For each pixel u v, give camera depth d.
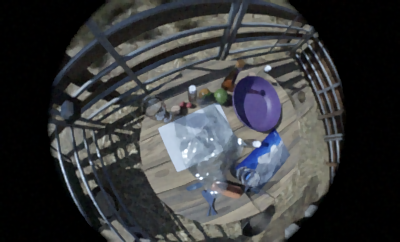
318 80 1.090
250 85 0.556
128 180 1.040
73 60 0.282
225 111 0.548
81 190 0.639
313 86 1.180
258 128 0.513
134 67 0.775
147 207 0.999
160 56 0.810
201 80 0.566
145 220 0.967
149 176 0.490
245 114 0.546
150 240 0.788
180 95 0.550
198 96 0.553
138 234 0.868
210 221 0.463
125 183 1.031
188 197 0.483
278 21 1.510
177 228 0.973
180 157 0.510
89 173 1.005
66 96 0.396
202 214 0.470
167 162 0.504
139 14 0.313
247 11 0.574
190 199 0.481
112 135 1.102
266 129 0.476
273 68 1.204
